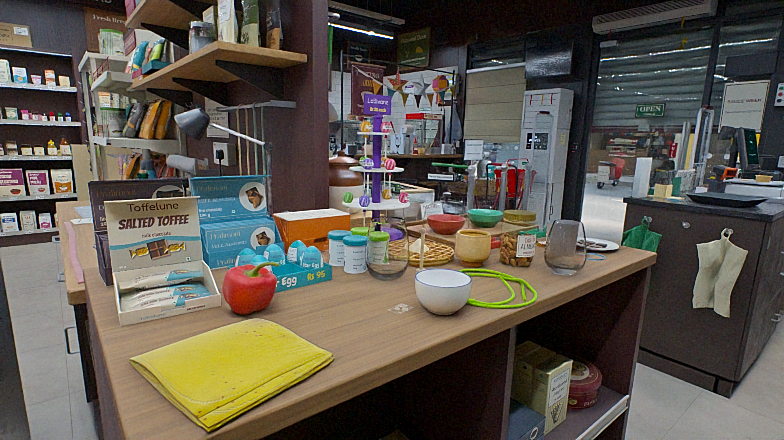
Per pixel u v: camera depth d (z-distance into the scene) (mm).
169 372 466
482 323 654
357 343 579
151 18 1791
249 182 1002
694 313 2059
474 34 5526
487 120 5461
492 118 5398
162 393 453
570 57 4337
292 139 1271
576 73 4533
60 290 3094
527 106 4683
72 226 1445
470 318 670
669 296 2136
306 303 712
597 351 1240
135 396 450
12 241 4206
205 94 1602
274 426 439
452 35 5818
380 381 528
